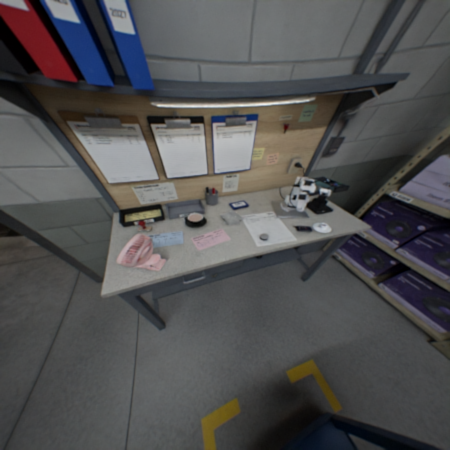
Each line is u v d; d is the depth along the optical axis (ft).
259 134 3.252
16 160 2.705
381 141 4.582
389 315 5.053
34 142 2.603
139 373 4.025
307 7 2.520
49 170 2.869
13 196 3.030
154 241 2.970
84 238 4.001
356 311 5.048
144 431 3.579
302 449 3.098
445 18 3.184
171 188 3.513
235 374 4.016
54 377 4.063
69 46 1.538
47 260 6.010
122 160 2.796
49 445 3.567
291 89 2.270
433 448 1.946
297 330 4.615
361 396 3.968
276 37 2.576
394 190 4.249
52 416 3.747
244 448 3.486
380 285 5.234
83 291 5.244
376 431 2.456
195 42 2.362
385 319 4.972
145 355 4.210
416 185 3.969
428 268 4.223
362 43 2.978
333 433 3.212
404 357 4.460
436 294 4.317
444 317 4.388
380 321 4.926
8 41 1.562
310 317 4.847
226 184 3.862
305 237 3.150
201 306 4.923
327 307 5.062
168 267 2.596
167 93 1.924
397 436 2.250
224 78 2.654
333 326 4.741
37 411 3.800
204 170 3.327
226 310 4.864
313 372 4.114
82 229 3.809
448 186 3.648
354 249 5.564
